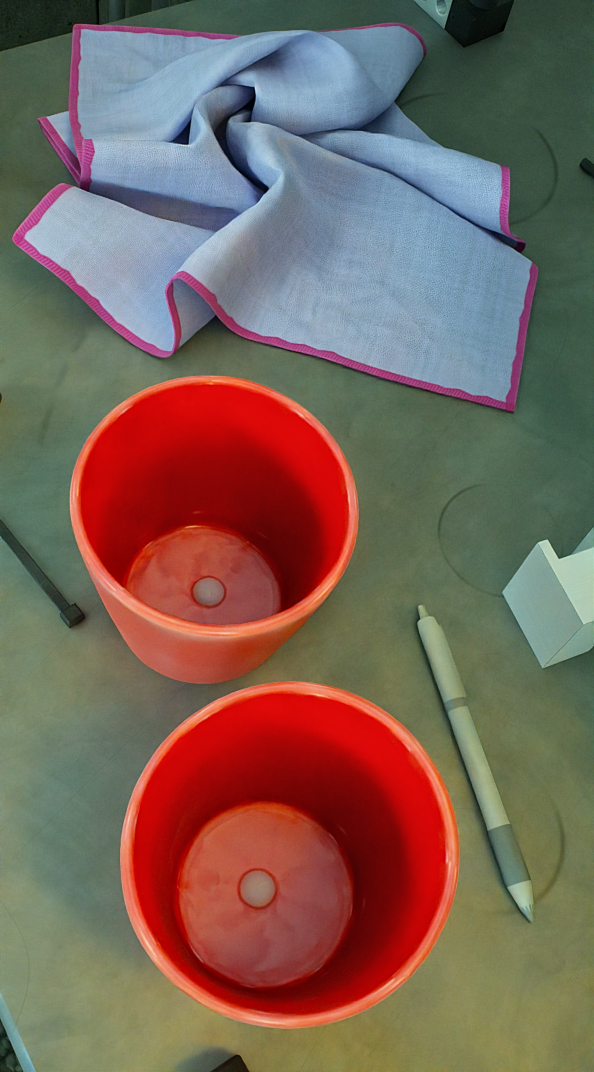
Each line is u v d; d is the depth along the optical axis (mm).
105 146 503
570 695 475
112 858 418
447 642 479
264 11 660
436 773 350
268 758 398
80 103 598
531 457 531
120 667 454
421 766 352
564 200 617
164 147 506
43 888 410
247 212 500
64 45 624
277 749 392
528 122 644
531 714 468
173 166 512
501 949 421
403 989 409
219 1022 396
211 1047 392
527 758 459
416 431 530
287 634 393
